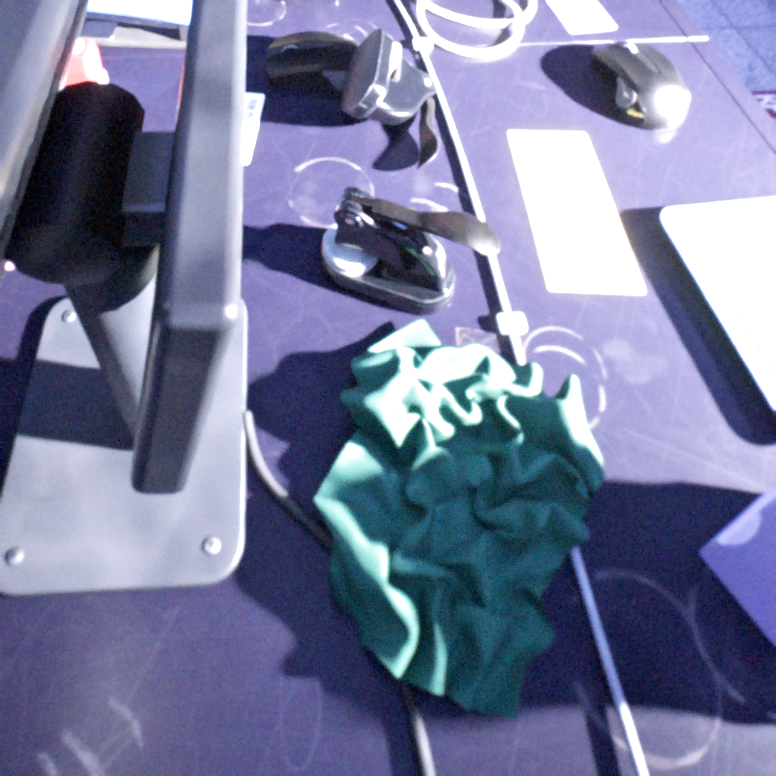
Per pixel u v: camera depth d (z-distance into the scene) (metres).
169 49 0.690
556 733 0.314
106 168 0.244
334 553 0.361
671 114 0.591
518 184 0.557
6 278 0.493
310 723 0.317
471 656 0.327
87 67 0.575
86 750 0.310
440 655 0.315
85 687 0.327
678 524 0.377
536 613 0.345
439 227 0.429
